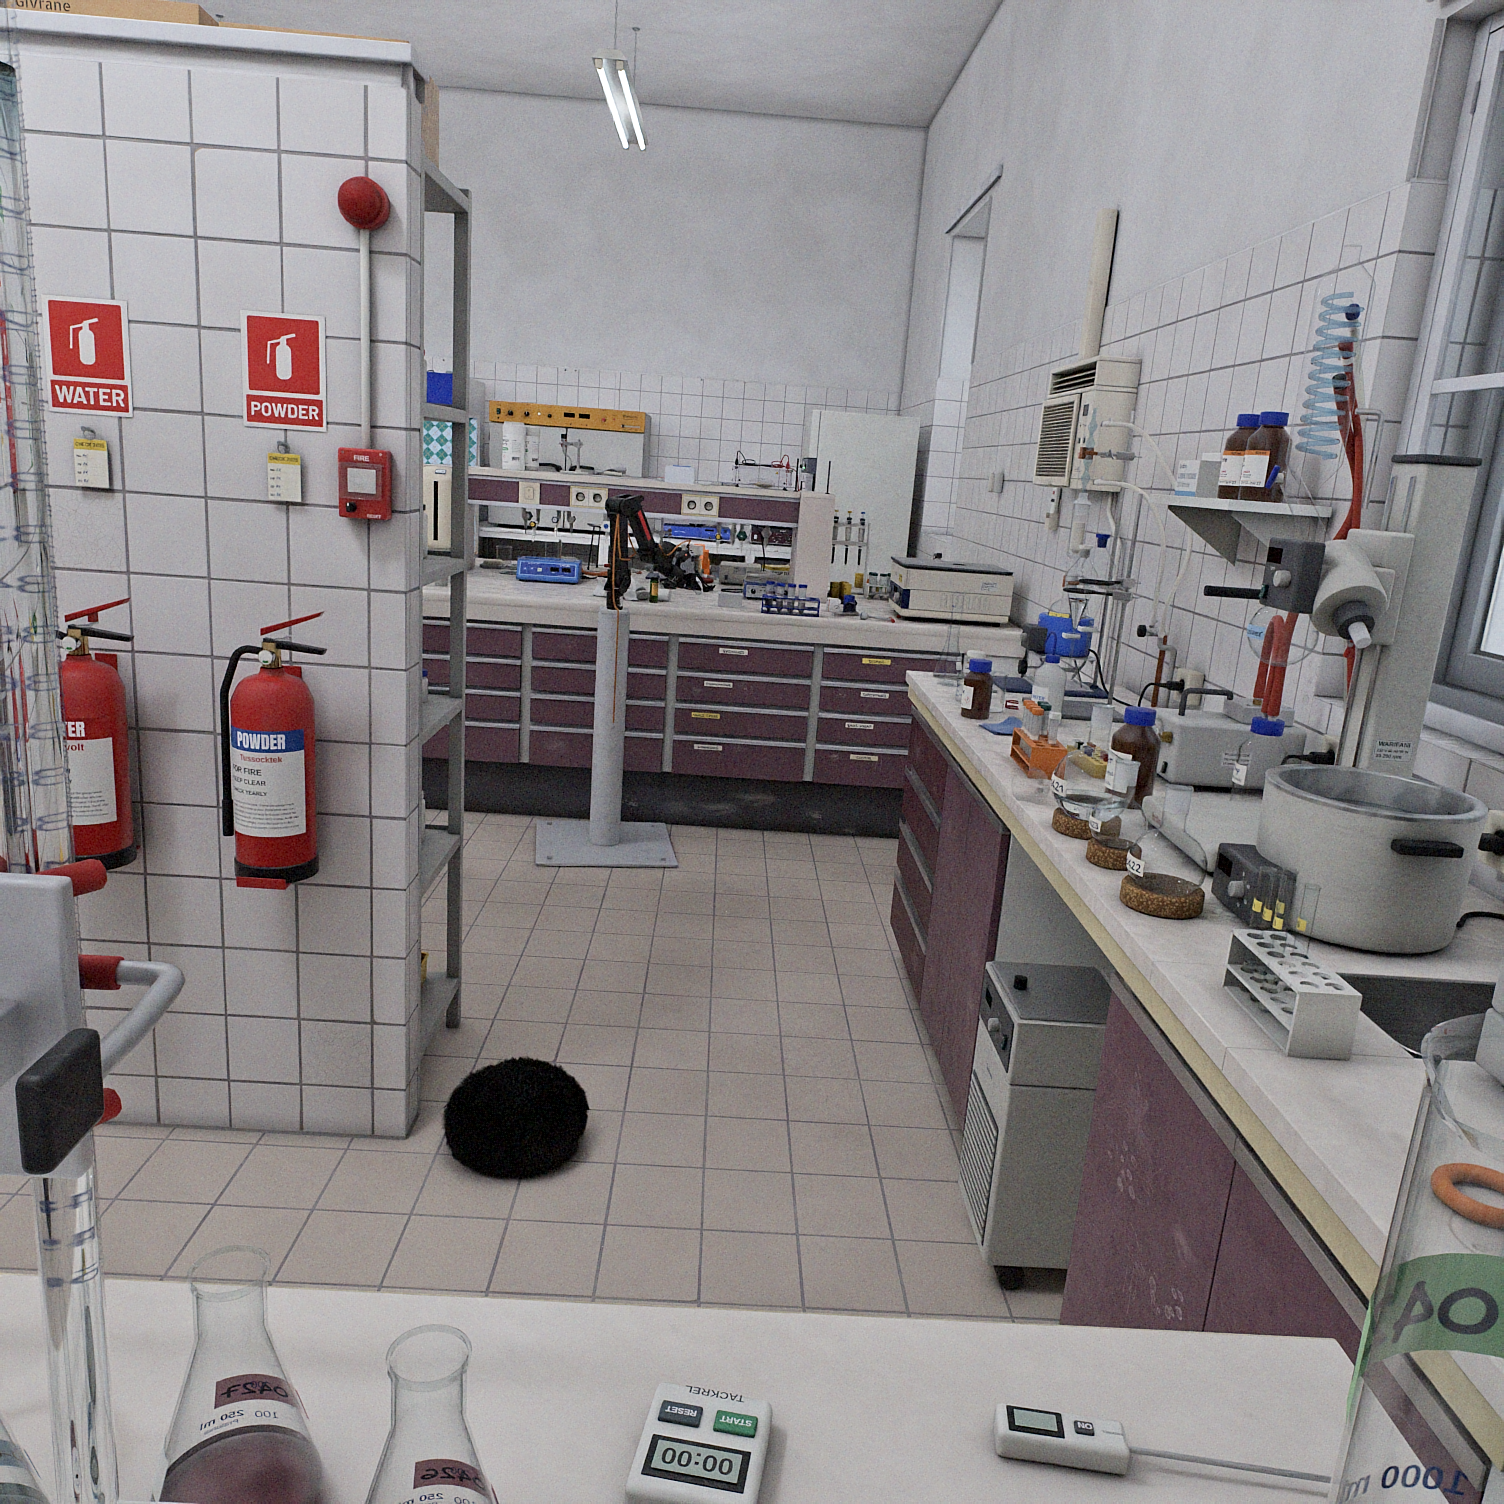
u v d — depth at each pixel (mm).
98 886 260
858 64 7055
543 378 8581
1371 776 1683
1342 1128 1083
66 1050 223
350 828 2369
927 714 3148
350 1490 635
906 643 4601
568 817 4852
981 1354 769
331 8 6780
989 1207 2152
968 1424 711
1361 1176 1007
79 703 2133
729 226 8363
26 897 239
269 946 2427
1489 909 1725
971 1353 769
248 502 2212
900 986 3485
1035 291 4913
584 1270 2172
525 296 8451
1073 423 3706
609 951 3578
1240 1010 1319
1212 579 2924
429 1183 2394
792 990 3404
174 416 2171
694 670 4645
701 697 4654
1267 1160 1150
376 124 2059
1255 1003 1333
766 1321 784
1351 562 1662
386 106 2053
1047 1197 2136
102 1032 2466
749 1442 663
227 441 2183
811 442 7186
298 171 2075
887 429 7175
